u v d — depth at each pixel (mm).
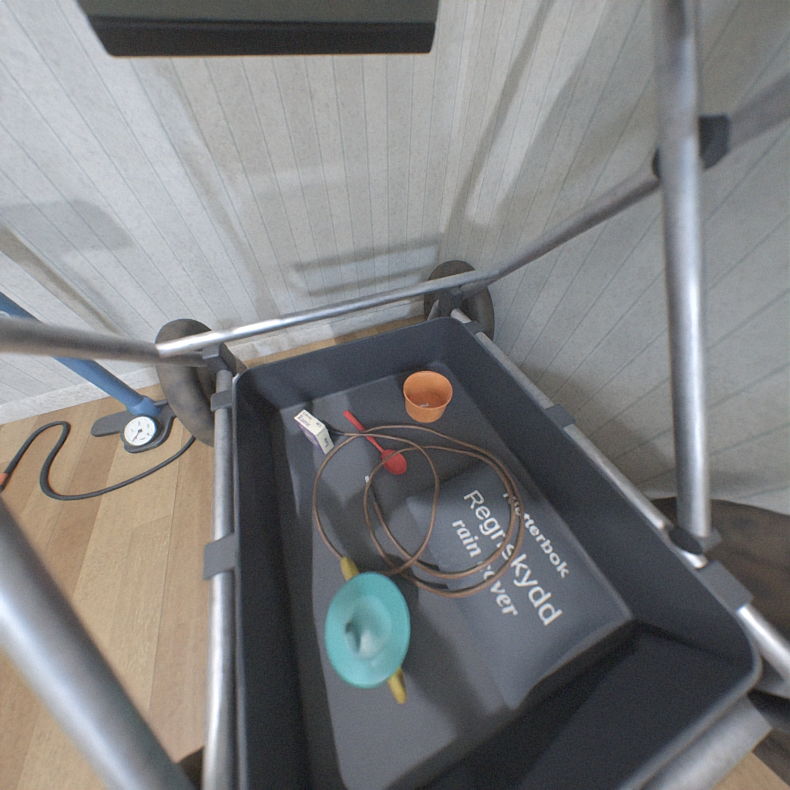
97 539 429
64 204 378
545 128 346
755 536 212
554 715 214
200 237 466
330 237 547
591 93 290
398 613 212
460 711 232
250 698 172
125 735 111
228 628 197
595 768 160
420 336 432
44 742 299
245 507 253
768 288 221
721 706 162
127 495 473
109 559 411
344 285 641
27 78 298
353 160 465
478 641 239
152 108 345
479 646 238
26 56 289
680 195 160
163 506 460
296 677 243
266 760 168
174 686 325
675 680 191
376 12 212
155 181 395
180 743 297
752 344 238
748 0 191
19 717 311
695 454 193
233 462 271
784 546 199
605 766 158
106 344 197
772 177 203
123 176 380
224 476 269
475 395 433
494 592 246
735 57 202
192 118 364
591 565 298
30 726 307
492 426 411
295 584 291
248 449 307
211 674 180
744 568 231
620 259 312
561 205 357
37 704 317
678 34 143
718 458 284
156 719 308
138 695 321
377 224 563
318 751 219
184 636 354
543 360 467
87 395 599
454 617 271
